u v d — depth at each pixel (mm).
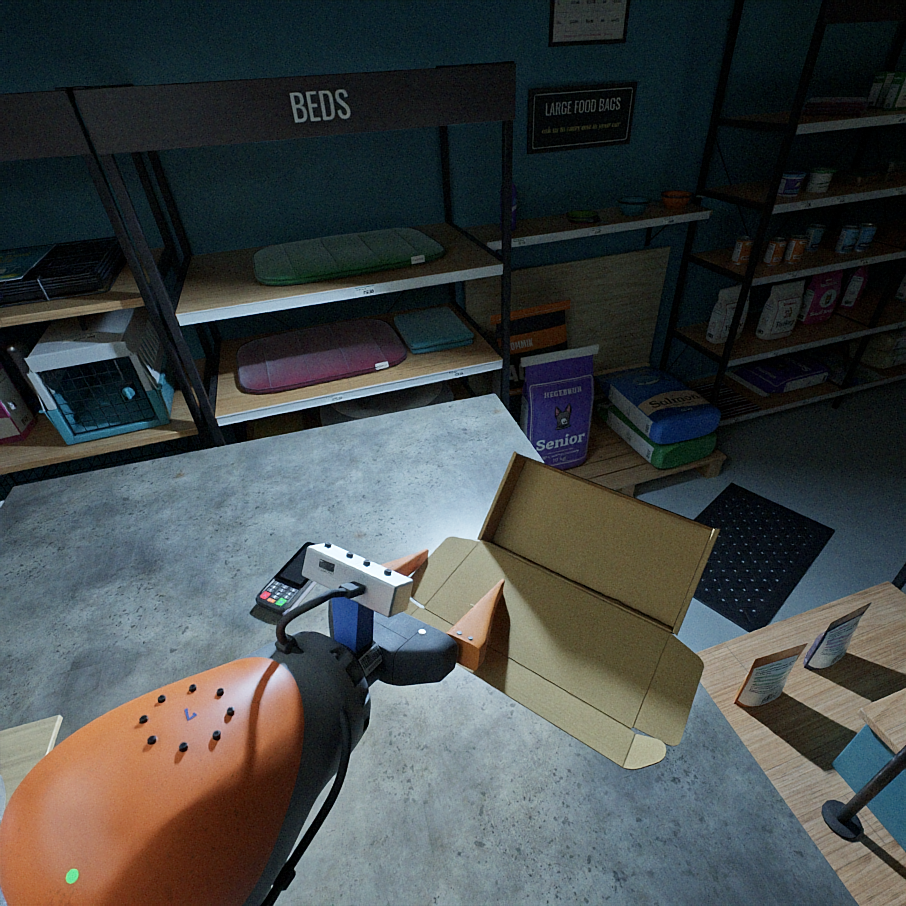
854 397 3121
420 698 827
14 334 1915
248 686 323
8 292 1441
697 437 2399
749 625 1911
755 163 2498
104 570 1077
